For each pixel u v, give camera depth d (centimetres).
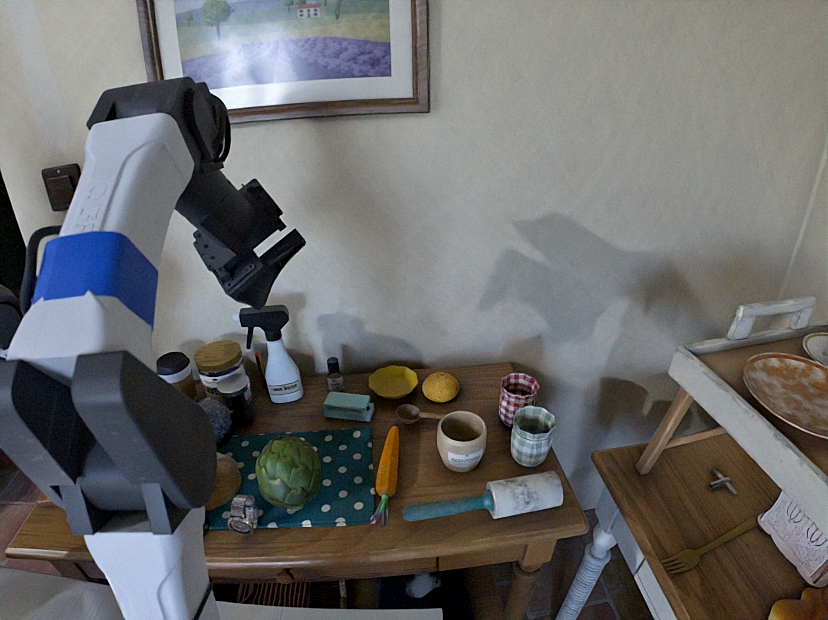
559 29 63.8
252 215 42.3
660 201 80.7
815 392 43.3
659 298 92.2
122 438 17.8
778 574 46.3
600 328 94.2
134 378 17.7
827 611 37.6
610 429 111.3
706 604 44.6
